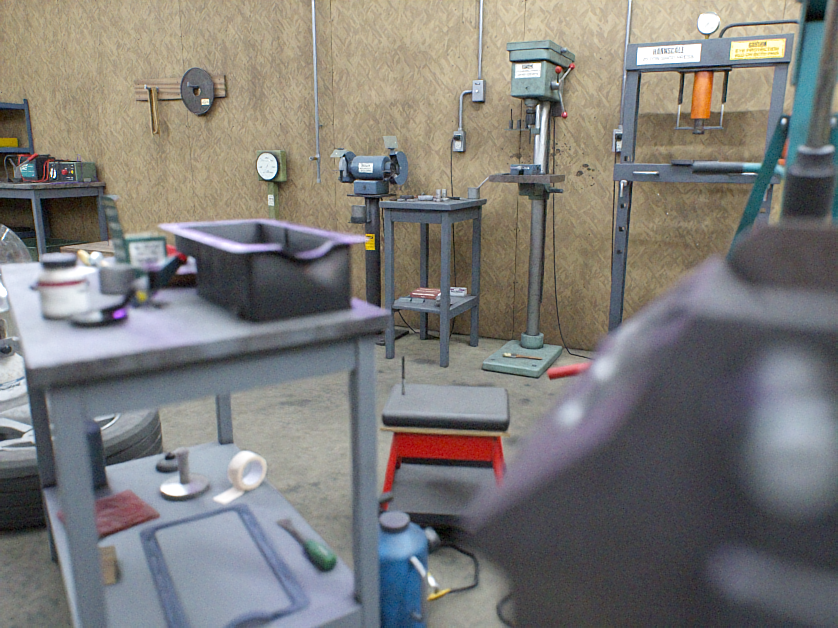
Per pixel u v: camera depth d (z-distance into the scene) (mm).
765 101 3069
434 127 3817
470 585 1648
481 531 334
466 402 1837
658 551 294
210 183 4644
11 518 1871
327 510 2024
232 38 4306
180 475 1683
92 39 4851
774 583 191
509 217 3732
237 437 2545
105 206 1382
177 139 4693
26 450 1933
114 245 1413
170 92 4605
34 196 4615
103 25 4775
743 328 259
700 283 524
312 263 1099
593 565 309
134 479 1755
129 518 1556
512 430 2622
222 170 4572
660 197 3358
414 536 1459
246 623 1217
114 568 1342
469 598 1624
